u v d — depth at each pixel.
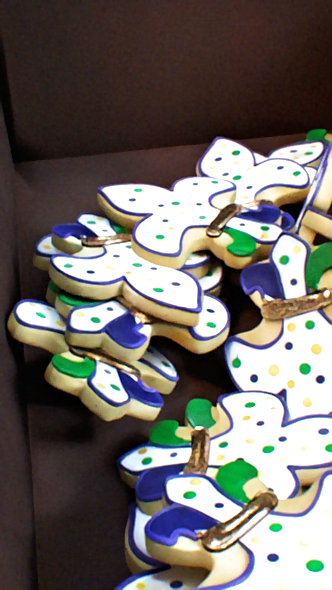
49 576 0.267
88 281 0.304
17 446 0.279
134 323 0.301
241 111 0.466
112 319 0.301
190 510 0.227
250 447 0.269
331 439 0.261
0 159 0.390
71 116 0.451
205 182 0.376
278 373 0.303
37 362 0.343
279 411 0.286
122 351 0.289
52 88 0.437
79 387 0.278
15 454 0.271
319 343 0.294
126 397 0.280
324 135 0.459
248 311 0.364
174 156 0.467
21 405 0.309
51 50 0.422
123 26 0.420
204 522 0.221
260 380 0.307
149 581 0.225
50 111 0.447
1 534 0.218
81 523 0.282
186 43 0.432
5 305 0.317
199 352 0.300
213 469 0.264
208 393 0.327
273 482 0.247
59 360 0.280
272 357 0.306
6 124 0.450
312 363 0.295
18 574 0.233
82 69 0.433
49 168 0.461
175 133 0.470
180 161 0.462
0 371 0.273
